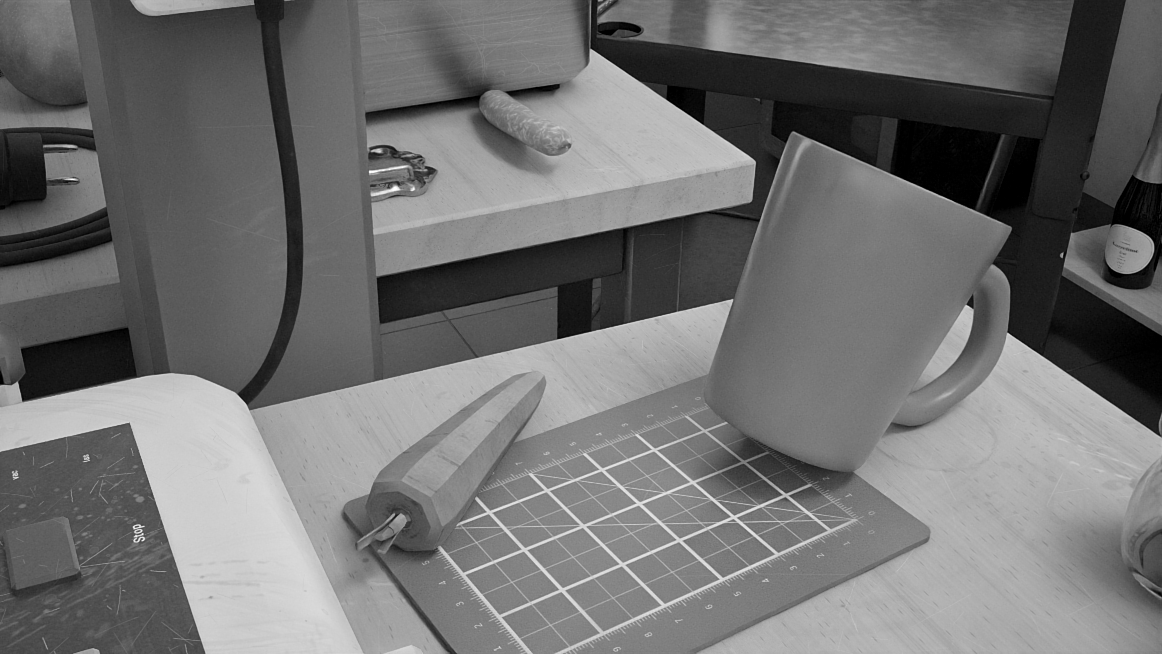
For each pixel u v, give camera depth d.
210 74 0.507
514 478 0.515
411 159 0.789
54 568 0.346
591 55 0.960
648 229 0.826
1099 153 2.733
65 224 0.692
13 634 0.329
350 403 0.564
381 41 0.802
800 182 0.482
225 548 0.360
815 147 0.478
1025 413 0.566
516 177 0.770
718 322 0.629
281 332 0.513
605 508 0.500
